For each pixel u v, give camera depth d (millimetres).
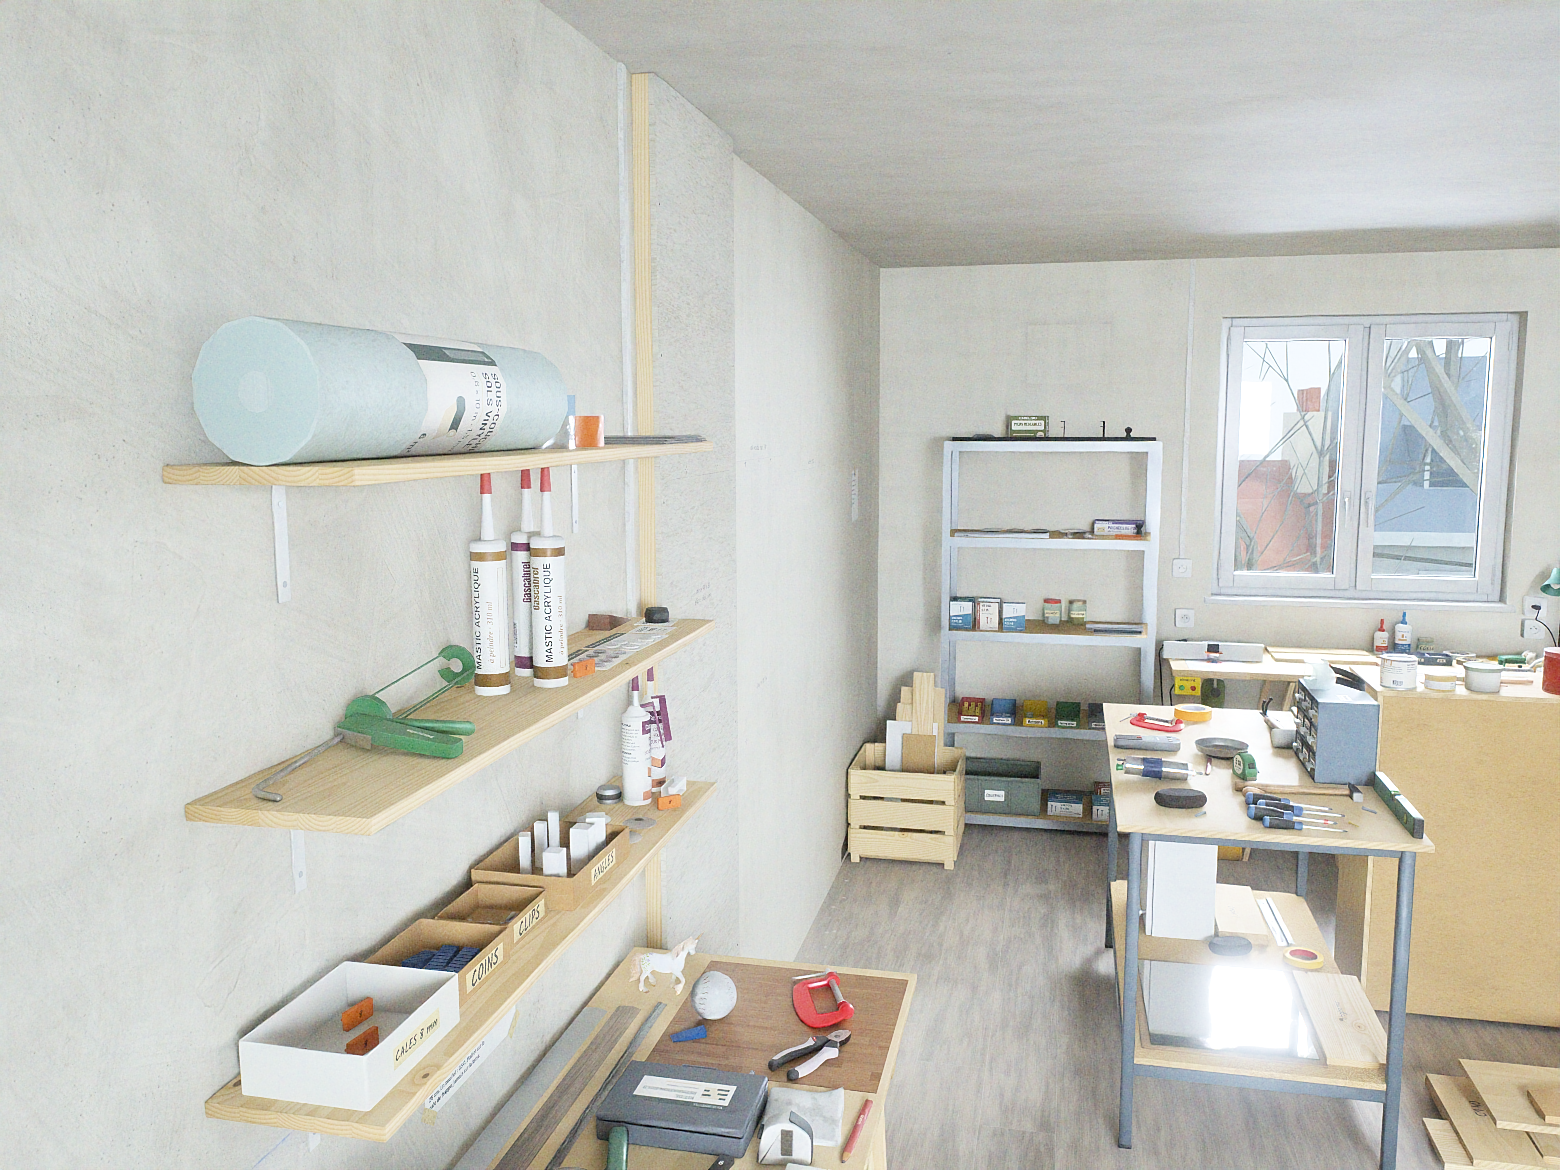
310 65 1434
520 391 1608
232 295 1311
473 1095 1907
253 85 1336
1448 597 5441
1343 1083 2999
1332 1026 3223
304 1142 1477
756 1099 1902
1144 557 5615
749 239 3398
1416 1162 3069
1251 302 5391
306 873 1467
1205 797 3126
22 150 1045
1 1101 1049
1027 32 2212
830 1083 2028
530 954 1652
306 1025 1418
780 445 3829
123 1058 1186
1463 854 3701
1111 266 5501
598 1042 2156
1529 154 3265
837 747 4948
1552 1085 3137
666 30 2194
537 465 1570
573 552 2239
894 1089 3410
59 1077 1110
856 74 2480
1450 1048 3621
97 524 1136
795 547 4080
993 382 5679
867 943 4355
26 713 1064
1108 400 5575
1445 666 5118
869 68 2438
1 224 1026
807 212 4128
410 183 1656
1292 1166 3055
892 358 5768
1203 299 5433
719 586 3014
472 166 1825
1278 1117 3268
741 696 3442
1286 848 2955
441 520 1762
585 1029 2204
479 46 1837
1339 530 5486
